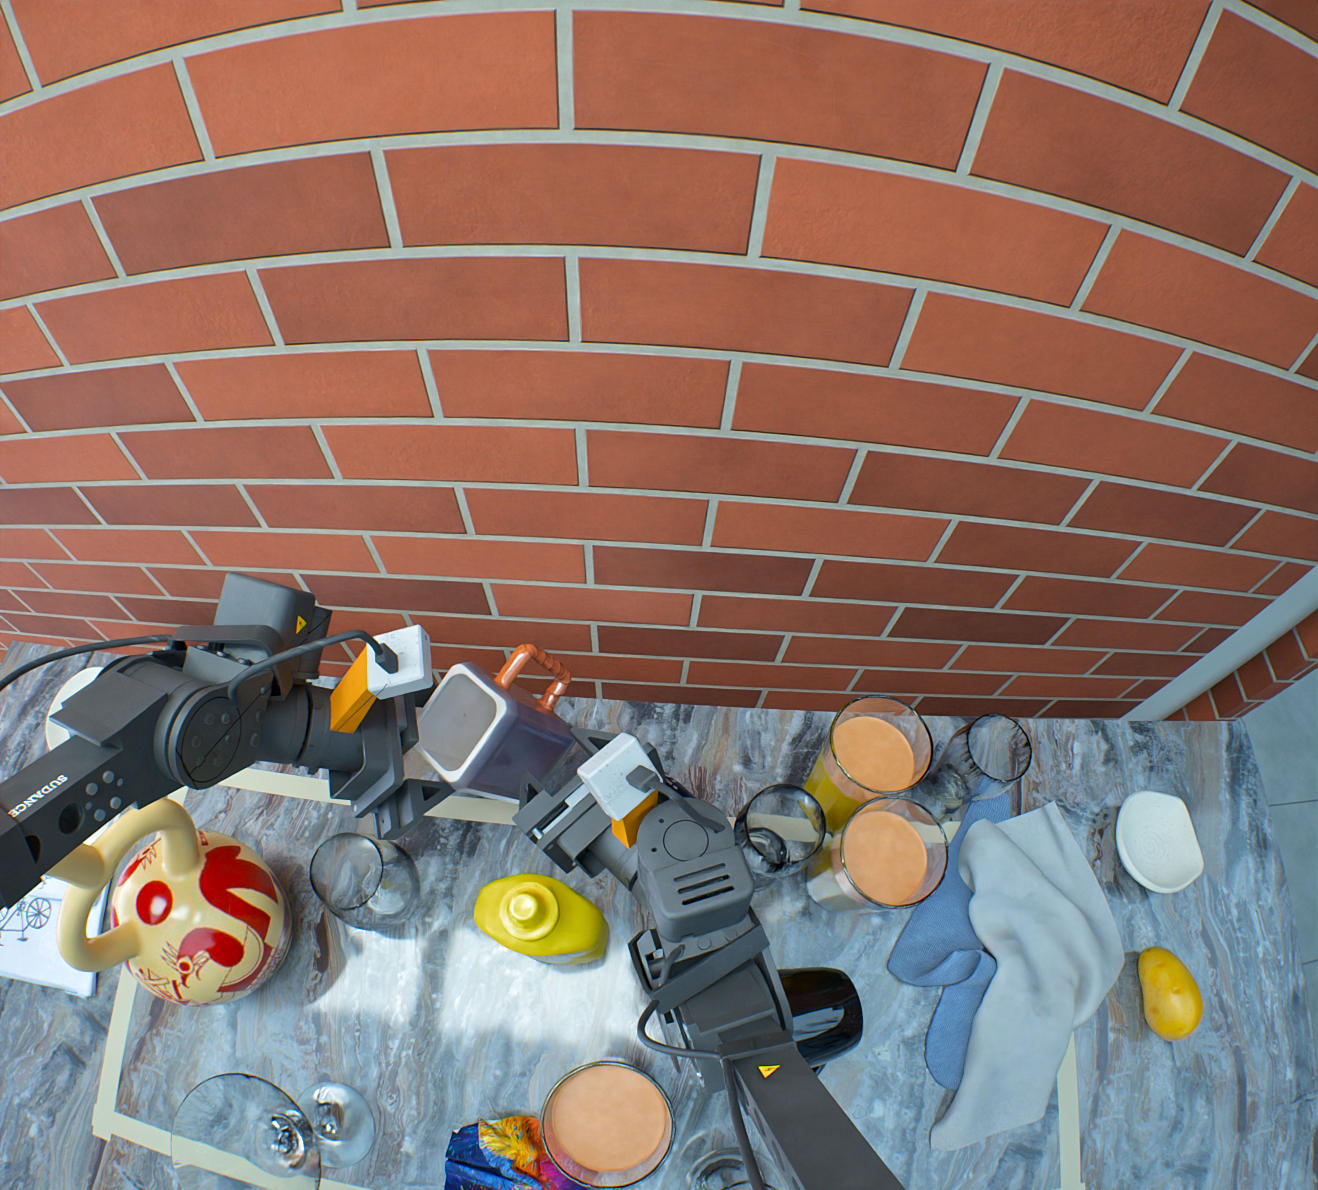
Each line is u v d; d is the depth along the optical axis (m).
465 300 0.413
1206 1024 0.514
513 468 0.553
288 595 0.368
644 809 0.395
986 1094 0.482
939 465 0.530
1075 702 0.927
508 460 0.545
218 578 0.706
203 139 0.296
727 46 0.275
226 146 0.303
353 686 0.391
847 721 0.563
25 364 0.420
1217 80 0.241
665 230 0.370
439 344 0.443
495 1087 0.485
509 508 0.597
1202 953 0.555
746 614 0.740
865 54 0.272
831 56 0.275
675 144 0.323
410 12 0.253
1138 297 0.373
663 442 0.524
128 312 0.395
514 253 0.383
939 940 0.567
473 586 0.708
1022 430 0.489
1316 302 0.342
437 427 0.512
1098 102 0.271
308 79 0.277
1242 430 0.457
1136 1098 0.480
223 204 0.335
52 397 0.456
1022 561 0.636
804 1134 0.236
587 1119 0.391
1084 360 0.425
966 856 0.588
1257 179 0.282
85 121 0.268
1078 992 0.532
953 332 0.419
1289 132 0.251
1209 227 0.319
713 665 0.845
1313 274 0.324
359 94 0.289
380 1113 0.463
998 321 0.407
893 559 0.644
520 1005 0.525
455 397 0.486
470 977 0.534
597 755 0.372
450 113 0.304
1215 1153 0.440
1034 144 0.300
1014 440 0.499
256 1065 0.469
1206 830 0.630
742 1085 0.293
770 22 0.262
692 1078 0.500
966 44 0.259
